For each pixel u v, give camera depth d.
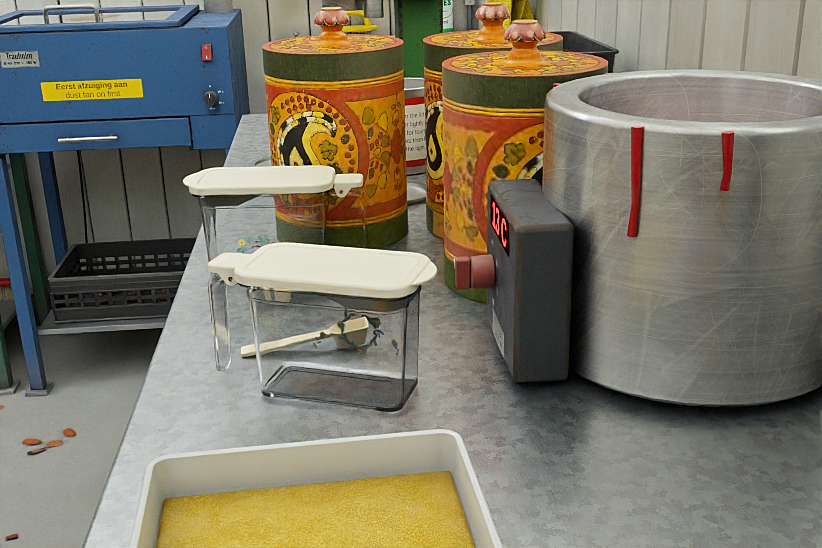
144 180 2.962
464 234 0.822
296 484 0.561
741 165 0.572
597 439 0.616
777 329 0.613
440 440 0.564
